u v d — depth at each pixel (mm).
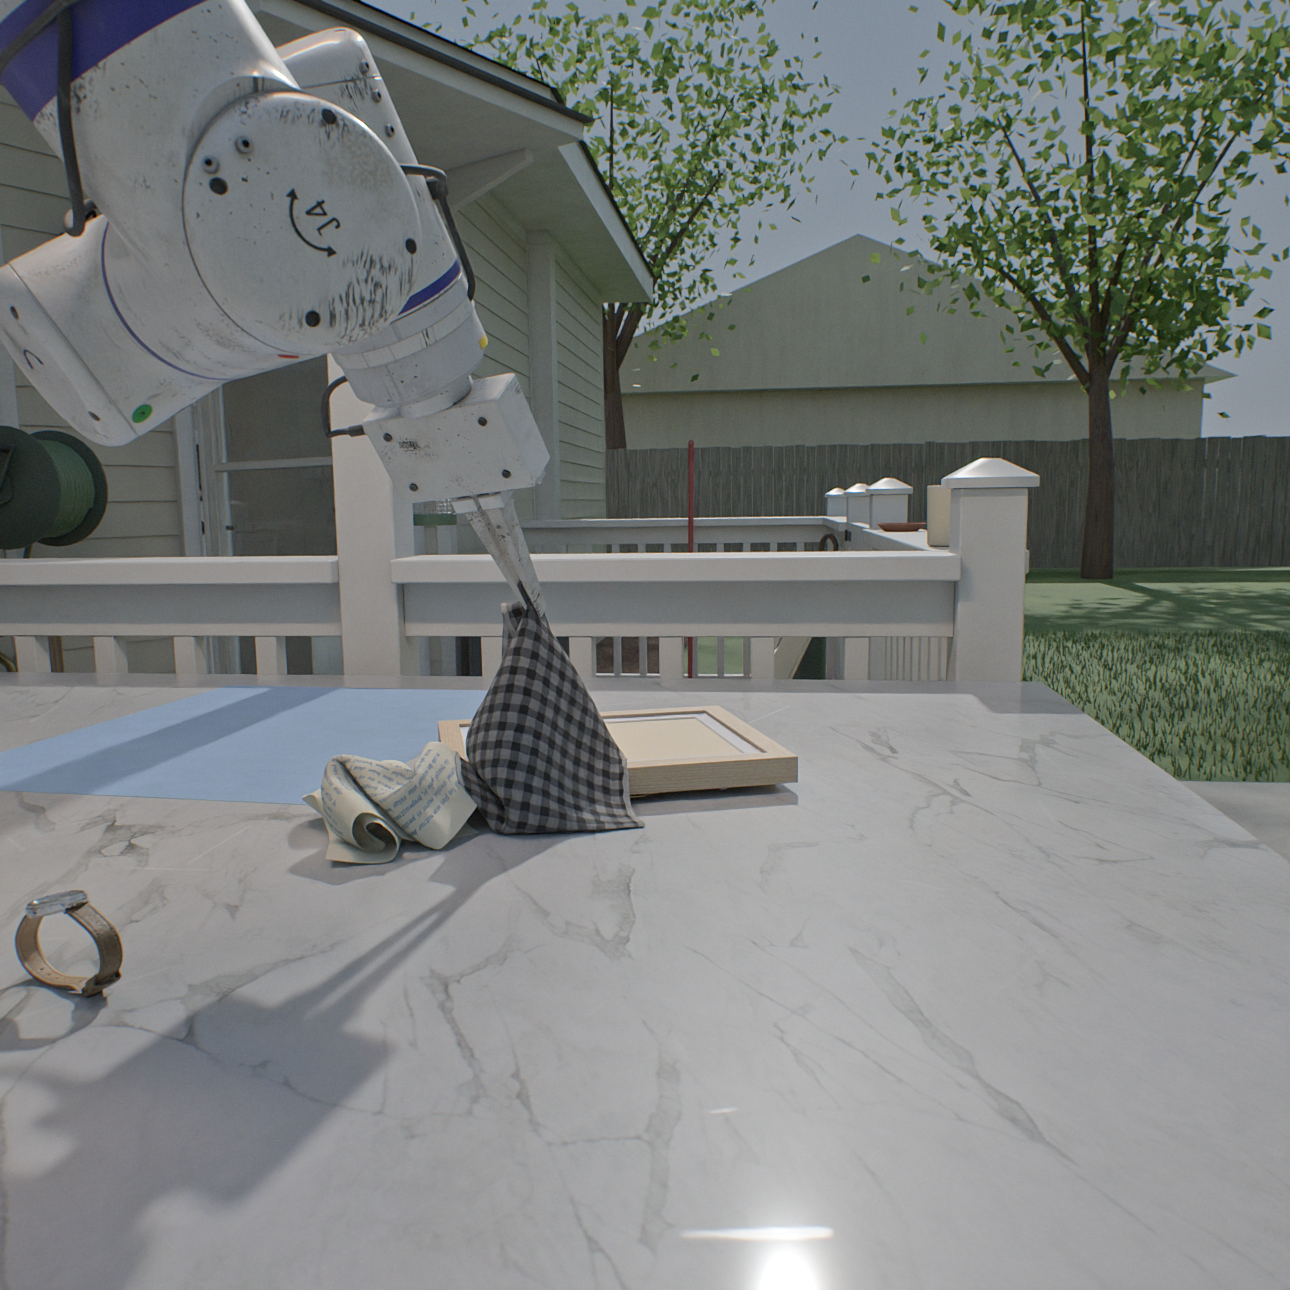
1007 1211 352
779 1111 412
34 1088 436
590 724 828
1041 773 911
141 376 533
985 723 1116
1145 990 508
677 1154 386
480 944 573
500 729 782
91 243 521
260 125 408
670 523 5083
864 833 754
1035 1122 402
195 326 457
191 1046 468
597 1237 343
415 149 3927
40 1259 336
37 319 506
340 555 1585
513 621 836
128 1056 461
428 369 656
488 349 5164
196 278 420
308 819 807
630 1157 384
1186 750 4148
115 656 1686
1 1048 469
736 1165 379
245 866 703
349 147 431
